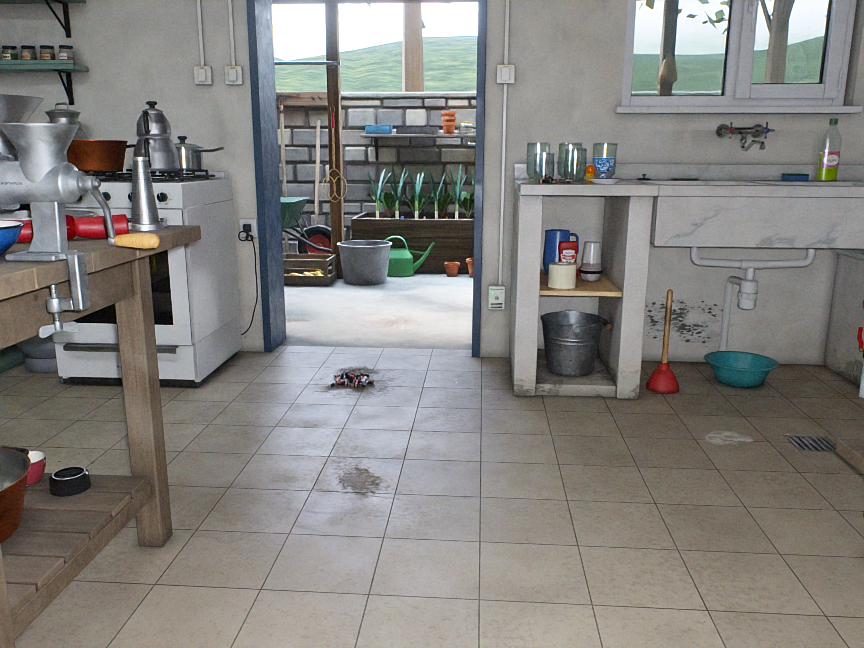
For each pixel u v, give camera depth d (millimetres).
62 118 3250
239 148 3418
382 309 4636
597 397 2976
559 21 3188
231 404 2878
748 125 3229
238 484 2185
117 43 3349
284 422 2688
